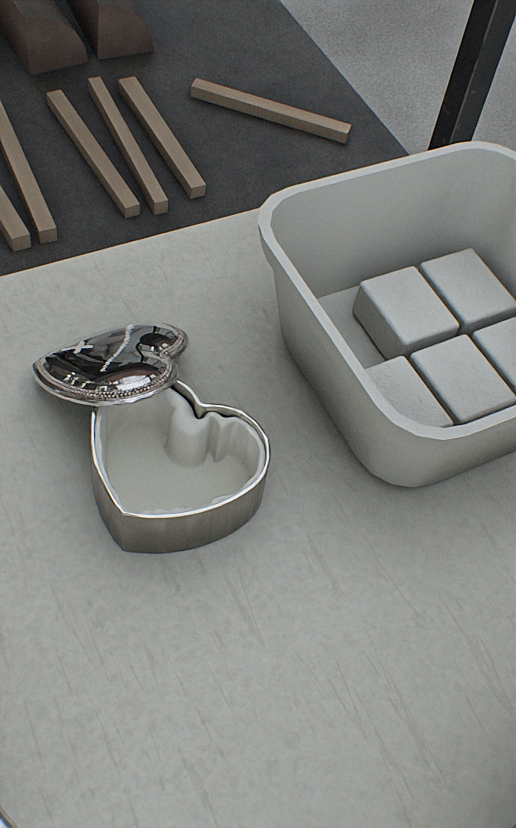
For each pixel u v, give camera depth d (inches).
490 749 14.00
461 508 16.43
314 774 13.53
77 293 18.42
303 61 52.11
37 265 41.12
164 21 52.96
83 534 15.38
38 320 17.92
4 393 16.85
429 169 17.82
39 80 48.69
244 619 14.80
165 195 43.49
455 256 18.66
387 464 15.68
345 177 17.05
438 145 44.79
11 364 17.24
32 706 13.67
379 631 14.92
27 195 42.48
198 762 13.46
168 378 15.72
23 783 13.05
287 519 15.94
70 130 45.86
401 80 65.50
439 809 13.42
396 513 16.23
